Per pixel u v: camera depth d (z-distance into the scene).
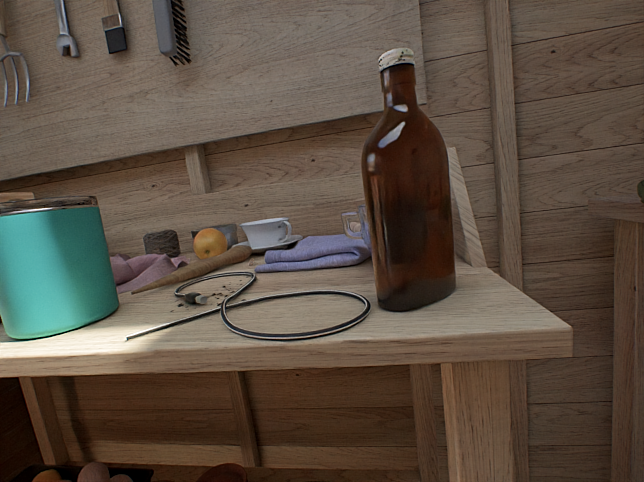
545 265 0.754
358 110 0.715
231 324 0.276
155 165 0.871
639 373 0.625
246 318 0.300
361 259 0.439
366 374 0.871
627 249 0.613
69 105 0.826
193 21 0.740
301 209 0.776
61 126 0.839
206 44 0.744
